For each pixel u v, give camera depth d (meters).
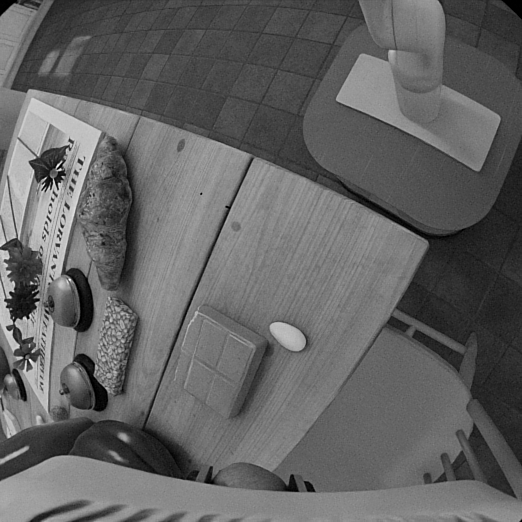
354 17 0.842
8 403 0.673
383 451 0.475
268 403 0.243
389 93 0.566
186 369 0.261
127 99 1.392
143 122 0.293
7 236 0.507
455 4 0.650
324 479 0.530
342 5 0.853
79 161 0.343
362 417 0.493
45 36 2.185
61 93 1.795
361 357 0.207
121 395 0.338
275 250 0.232
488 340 0.745
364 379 0.491
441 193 0.549
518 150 0.656
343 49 0.608
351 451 0.504
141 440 0.266
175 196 0.274
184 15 1.202
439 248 0.812
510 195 0.689
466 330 0.780
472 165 0.502
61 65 1.848
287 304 0.231
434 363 0.434
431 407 0.436
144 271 0.299
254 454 0.253
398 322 0.881
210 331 0.245
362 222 0.202
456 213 0.537
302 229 0.222
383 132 0.592
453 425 0.415
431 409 0.435
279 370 0.237
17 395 0.529
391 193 0.598
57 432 0.318
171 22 1.243
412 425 0.451
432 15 0.239
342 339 0.213
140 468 0.234
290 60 0.976
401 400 0.461
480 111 0.475
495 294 0.733
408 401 0.455
